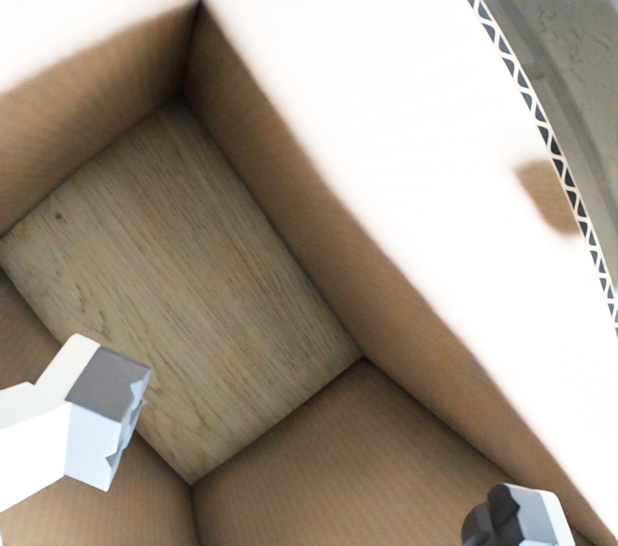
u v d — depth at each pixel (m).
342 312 0.478
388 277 0.255
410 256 0.204
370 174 0.184
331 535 0.351
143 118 0.443
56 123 0.240
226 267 0.502
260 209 0.501
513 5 0.190
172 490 0.472
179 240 0.485
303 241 0.415
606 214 0.236
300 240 0.423
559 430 0.171
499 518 0.087
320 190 0.259
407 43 0.107
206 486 0.512
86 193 0.452
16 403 0.060
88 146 0.371
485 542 0.087
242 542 0.400
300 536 0.368
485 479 0.311
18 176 0.280
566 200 0.095
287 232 0.453
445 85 0.106
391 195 0.180
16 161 0.245
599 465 0.153
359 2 0.110
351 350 0.554
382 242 0.224
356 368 0.543
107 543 0.291
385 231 0.211
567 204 0.095
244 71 0.231
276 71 0.194
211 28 0.227
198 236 0.489
